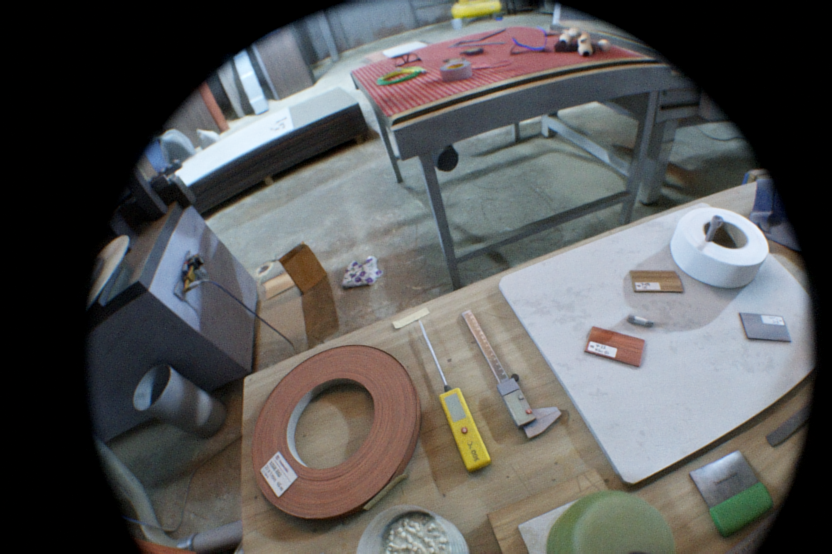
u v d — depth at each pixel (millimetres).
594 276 553
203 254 1609
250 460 502
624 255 567
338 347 570
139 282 1095
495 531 351
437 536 315
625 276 540
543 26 5822
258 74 7347
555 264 587
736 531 318
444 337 560
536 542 332
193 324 1357
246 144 3040
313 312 1944
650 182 1748
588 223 1898
